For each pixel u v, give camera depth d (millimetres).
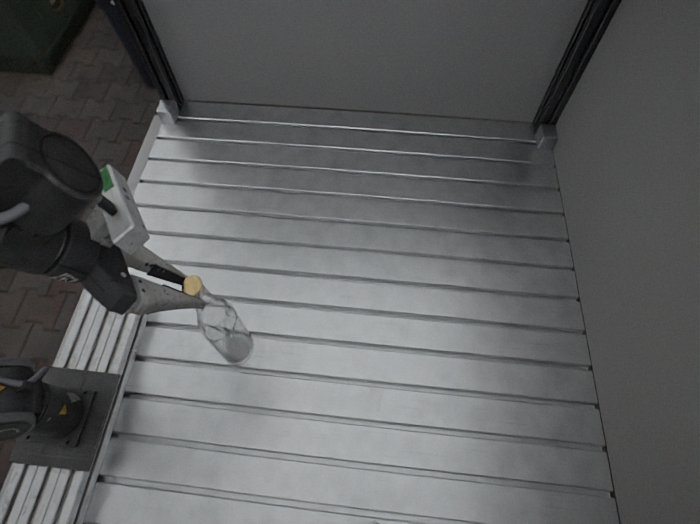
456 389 697
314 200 878
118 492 636
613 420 637
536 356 719
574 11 748
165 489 647
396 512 617
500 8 758
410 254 823
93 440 627
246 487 636
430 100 949
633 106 638
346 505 623
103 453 656
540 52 821
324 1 783
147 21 840
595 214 729
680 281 518
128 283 403
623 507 600
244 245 831
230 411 687
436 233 835
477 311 759
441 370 711
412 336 740
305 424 676
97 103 2306
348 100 975
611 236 675
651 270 573
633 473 583
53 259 349
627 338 616
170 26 860
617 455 622
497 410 680
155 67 902
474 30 799
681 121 534
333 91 958
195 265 827
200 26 853
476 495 625
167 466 651
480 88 907
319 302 773
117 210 371
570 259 803
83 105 2303
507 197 872
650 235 579
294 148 945
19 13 2145
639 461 572
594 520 607
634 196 621
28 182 288
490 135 952
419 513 616
